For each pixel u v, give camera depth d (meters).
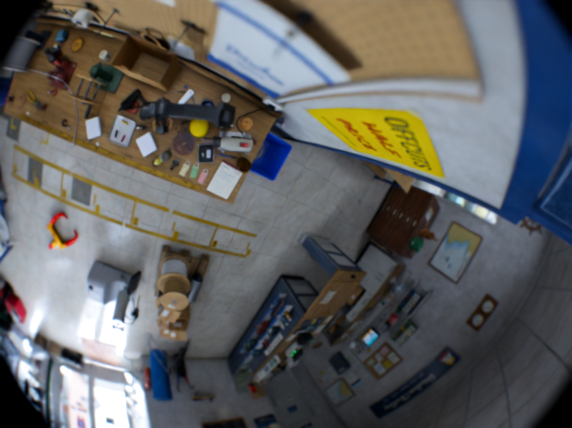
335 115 0.684
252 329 3.011
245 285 2.722
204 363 3.009
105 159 1.227
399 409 2.008
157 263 1.913
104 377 1.602
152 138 0.788
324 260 2.328
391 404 2.179
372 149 0.829
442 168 0.533
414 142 0.505
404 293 3.162
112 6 0.176
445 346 2.107
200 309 2.508
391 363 2.694
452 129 0.321
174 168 0.927
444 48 0.145
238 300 2.792
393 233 3.069
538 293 0.965
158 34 0.408
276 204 2.390
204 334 2.785
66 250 1.175
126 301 1.458
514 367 0.553
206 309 2.564
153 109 0.523
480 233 2.340
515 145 0.190
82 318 1.451
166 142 0.849
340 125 0.762
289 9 0.215
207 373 2.811
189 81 0.770
